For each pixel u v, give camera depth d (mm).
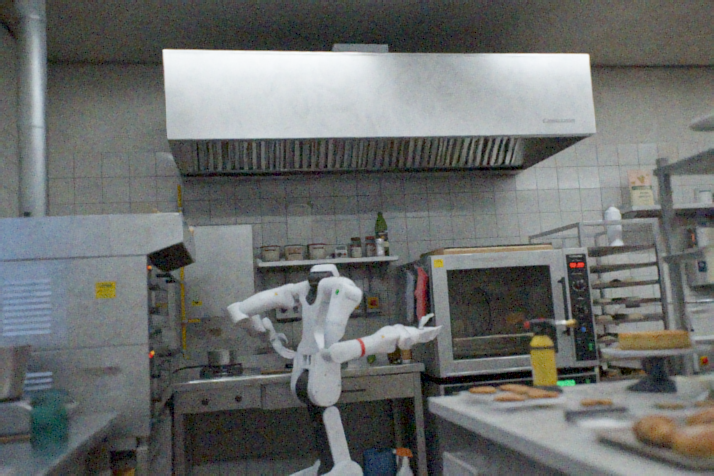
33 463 1470
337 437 3026
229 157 3860
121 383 2357
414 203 4207
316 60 3204
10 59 3484
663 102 4625
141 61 3977
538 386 2040
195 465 3784
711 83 4712
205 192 3977
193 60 3095
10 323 2314
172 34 3637
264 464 3853
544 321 2049
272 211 4037
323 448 3041
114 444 2334
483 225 4275
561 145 3768
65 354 2335
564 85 3431
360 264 4034
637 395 1889
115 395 2348
